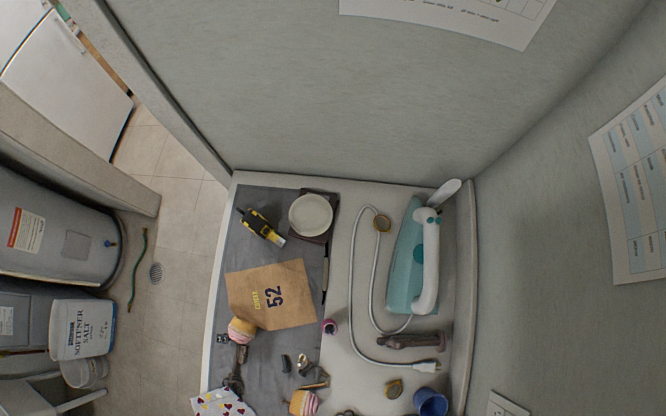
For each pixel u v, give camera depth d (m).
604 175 0.195
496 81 0.275
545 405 0.209
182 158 1.663
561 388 0.196
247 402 0.467
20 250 0.658
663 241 0.111
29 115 0.535
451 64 0.268
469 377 0.416
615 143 0.176
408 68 0.288
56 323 0.860
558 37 0.182
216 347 0.507
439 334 0.488
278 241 0.575
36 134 0.590
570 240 0.250
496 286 0.411
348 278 0.561
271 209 0.609
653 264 0.119
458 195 0.596
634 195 0.151
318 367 0.486
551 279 0.274
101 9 0.175
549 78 0.240
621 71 0.152
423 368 0.477
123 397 1.123
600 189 0.204
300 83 0.337
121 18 0.206
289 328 0.525
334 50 0.276
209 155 0.551
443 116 0.366
